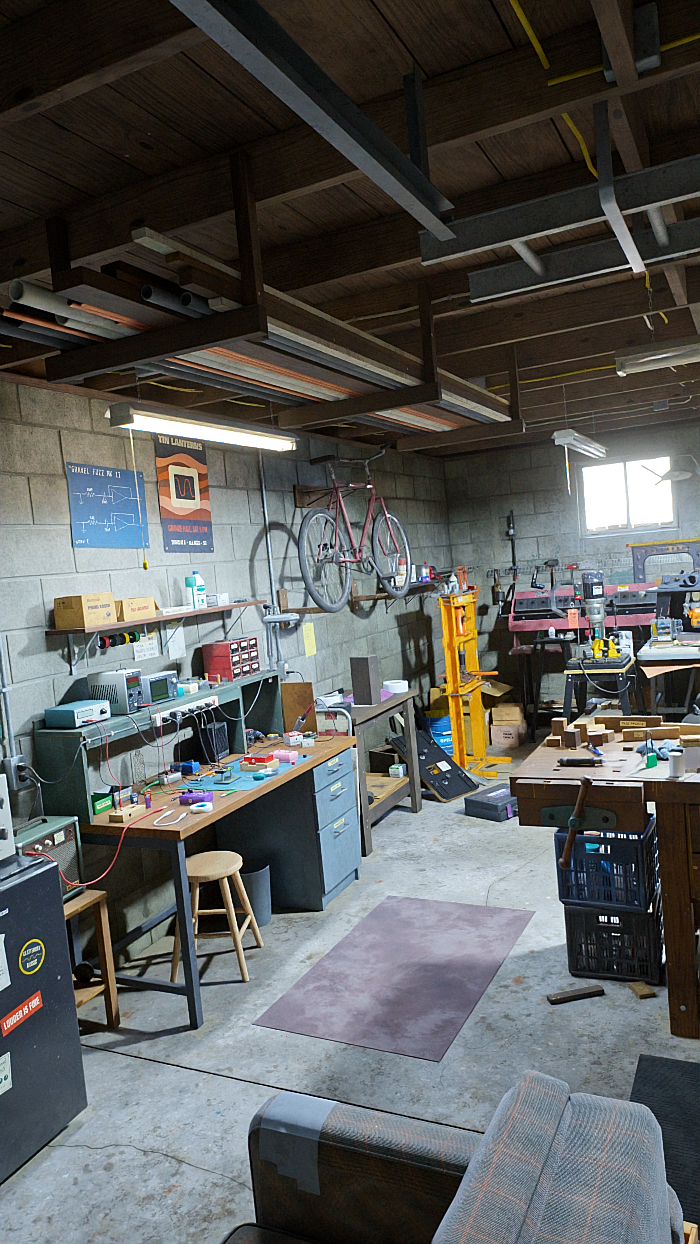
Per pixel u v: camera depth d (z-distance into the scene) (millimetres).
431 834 5068
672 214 2333
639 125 1991
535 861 4482
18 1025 2441
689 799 2666
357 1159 1563
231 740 4252
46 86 1479
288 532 5233
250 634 4792
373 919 3946
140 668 3930
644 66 1599
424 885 4300
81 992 3137
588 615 5711
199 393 4283
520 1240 1050
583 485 7439
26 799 3292
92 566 3682
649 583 6949
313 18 1563
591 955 3230
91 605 3407
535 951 3496
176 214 2102
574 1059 2746
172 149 1994
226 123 1902
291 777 3788
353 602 5962
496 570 7742
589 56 1657
